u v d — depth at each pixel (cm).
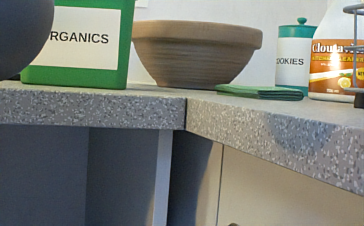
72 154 117.7
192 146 65.8
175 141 72.9
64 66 65.2
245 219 49.6
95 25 64.6
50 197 117.4
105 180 94.0
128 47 66.0
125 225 75.9
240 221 50.7
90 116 54.4
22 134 114.6
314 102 66.6
